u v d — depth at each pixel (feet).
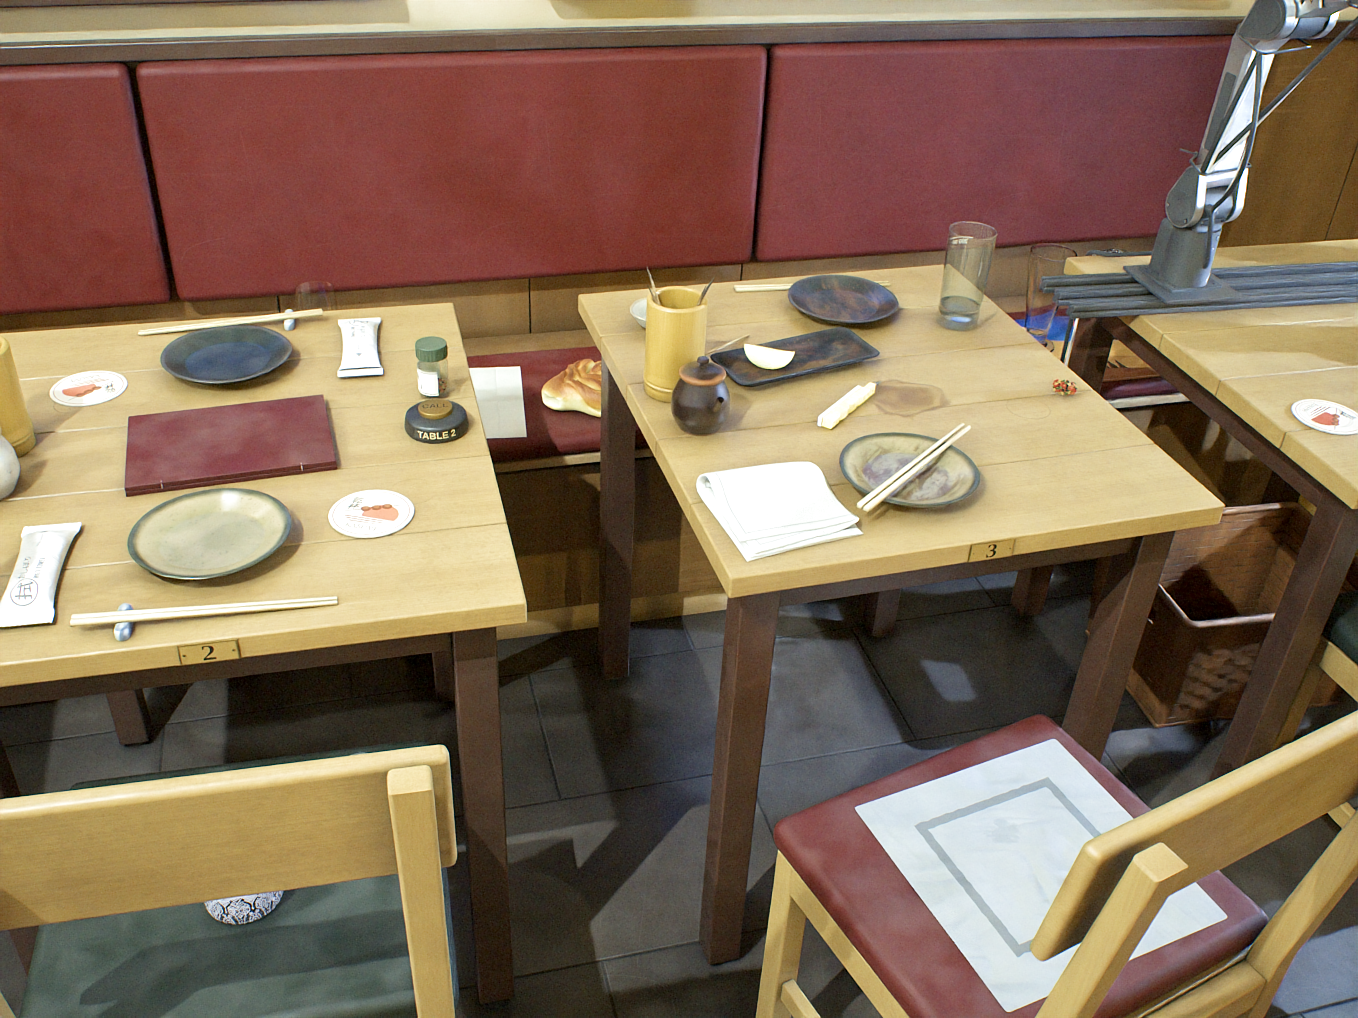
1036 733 4.860
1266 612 7.796
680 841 6.220
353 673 7.130
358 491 4.548
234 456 4.631
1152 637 6.926
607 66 6.873
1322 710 7.210
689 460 4.818
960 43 7.360
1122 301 6.075
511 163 7.035
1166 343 5.918
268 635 3.889
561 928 5.765
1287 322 6.109
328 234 6.989
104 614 3.845
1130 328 6.402
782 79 7.170
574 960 5.626
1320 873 3.830
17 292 6.722
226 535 4.239
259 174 6.712
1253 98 5.678
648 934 5.758
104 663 3.798
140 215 6.668
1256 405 5.384
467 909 5.829
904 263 8.251
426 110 6.753
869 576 4.396
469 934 5.716
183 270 6.890
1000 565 4.763
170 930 3.952
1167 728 7.035
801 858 4.331
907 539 4.444
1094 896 3.053
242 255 6.929
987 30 7.393
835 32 7.164
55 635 3.828
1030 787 4.619
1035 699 7.190
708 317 5.867
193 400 5.037
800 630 7.616
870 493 4.522
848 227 7.807
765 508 4.495
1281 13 5.249
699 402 4.860
